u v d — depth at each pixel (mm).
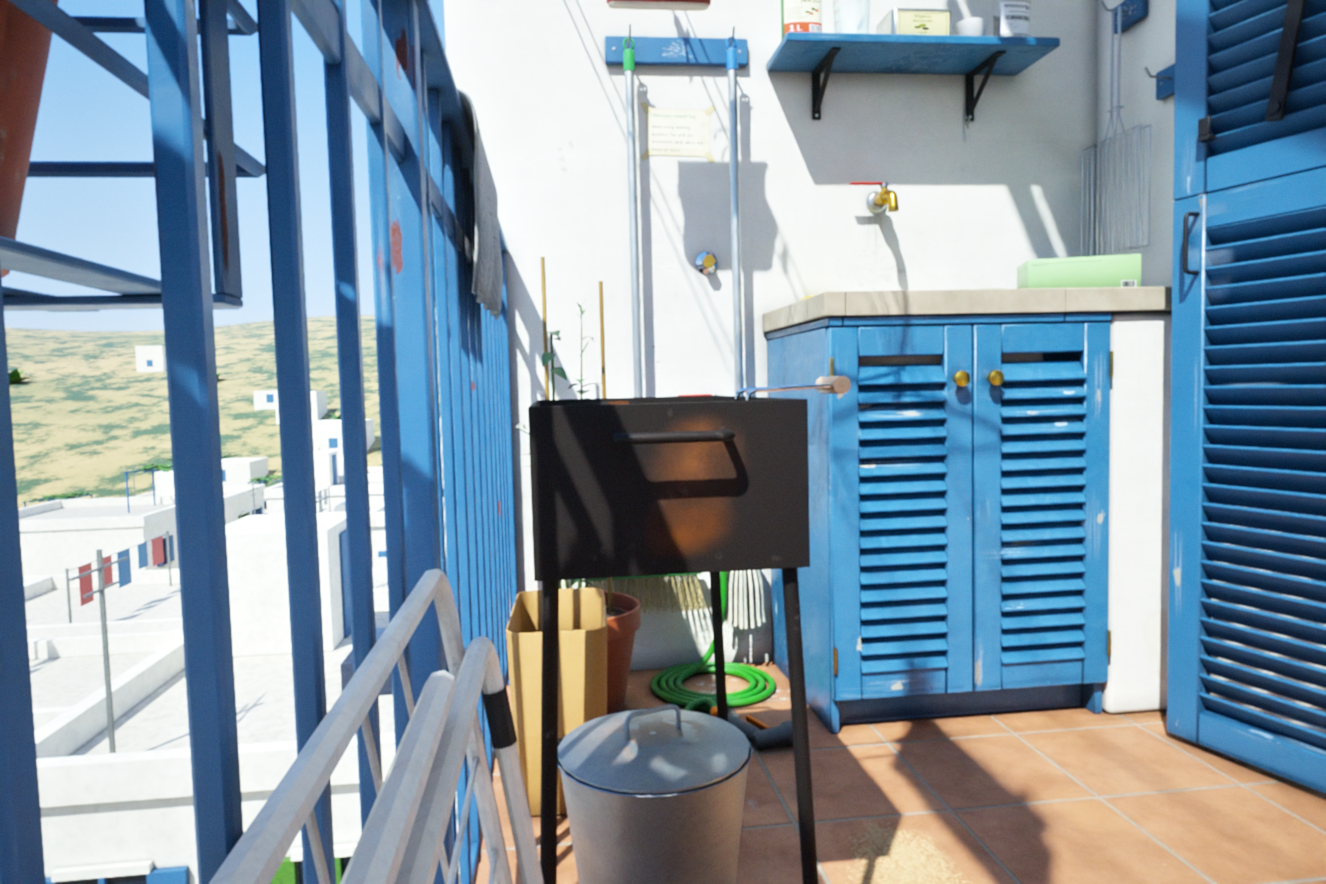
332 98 463
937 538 1600
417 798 314
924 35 1825
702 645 2035
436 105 871
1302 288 1322
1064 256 2083
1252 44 1366
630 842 925
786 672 1926
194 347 262
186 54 258
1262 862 1160
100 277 305
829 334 1555
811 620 1720
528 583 1977
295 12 398
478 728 598
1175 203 1495
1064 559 1643
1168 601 1670
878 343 1565
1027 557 1617
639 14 1930
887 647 1601
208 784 270
